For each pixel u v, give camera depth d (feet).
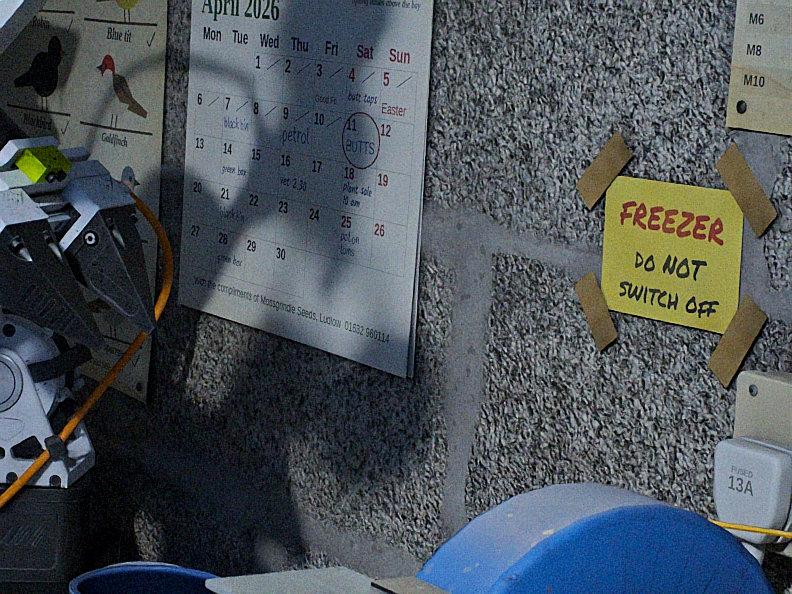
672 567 2.457
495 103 4.298
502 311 4.308
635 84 3.955
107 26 5.603
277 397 5.021
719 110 3.778
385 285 4.608
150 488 5.557
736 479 3.527
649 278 3.930
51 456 4.804
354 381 4.755
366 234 4.665
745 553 2.522
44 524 4.872
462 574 2.372
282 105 4.922
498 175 4.301
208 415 5.286
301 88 4.854
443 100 4.440
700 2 3.805
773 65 3.651
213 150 5.183
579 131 4.090
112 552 5.159
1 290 3.345
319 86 4.793
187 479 5.381
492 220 4.324
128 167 5.543
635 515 2.415
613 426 4.049
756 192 3.694
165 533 5.503
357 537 4.771
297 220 4.890
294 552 4.995
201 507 5.344
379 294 4.628
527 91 4.213
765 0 3.659
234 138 5.102
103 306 5.685
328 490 4.859
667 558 2.451
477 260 4.363
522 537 2.378
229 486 5.213
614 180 3.999
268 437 5.061
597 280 4.060
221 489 5.244
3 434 4.851
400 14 4.527
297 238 4.893
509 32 4.251
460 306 4.418
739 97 3.719
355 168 4.691
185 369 5.367
